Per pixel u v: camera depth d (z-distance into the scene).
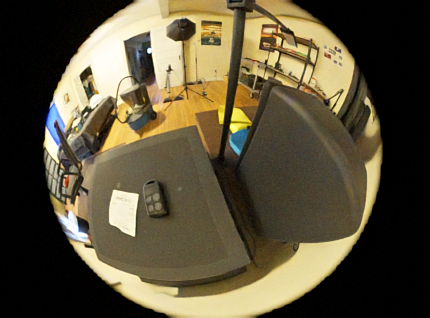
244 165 0.233
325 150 0.054
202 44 1.889
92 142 0.940
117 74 1.541
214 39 1.813
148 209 0.136
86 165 0.977
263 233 0.166
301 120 0.076
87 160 1.042
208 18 1.145
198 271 0.088
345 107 0.081
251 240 0.201
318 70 0.725
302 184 0.084
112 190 0.152
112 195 0.144
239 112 0.457
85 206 0.566
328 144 0.051
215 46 2.023
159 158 0.209
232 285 0.121
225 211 0.155
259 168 0.173
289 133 0.097
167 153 0.218
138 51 2.607
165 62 1.956
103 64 0.961
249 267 0.203
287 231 0.099
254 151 0.182
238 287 0.104
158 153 0.217
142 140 0.240
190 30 0.961
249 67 2.402
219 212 0.154
